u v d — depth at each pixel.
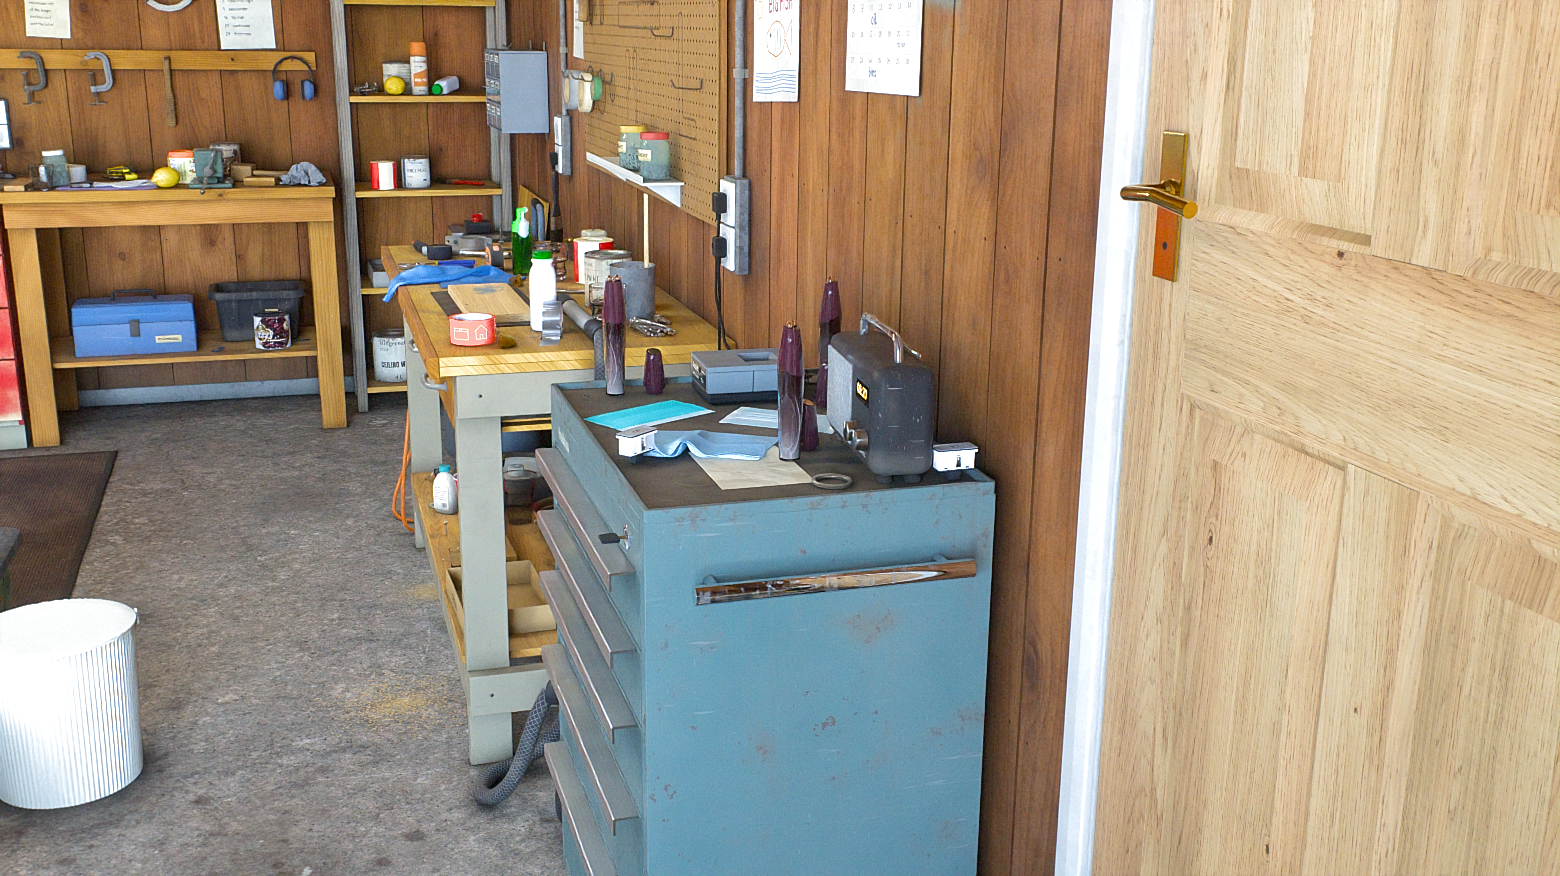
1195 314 1.527
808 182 2.640
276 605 4.115
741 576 1.865
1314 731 1.408
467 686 3.209
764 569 1.872
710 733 1.907
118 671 3.084
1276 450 1.433
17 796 3.057
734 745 1.922
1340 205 1.318
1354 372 1.302
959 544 1.946
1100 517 1.713
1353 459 1.311
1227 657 1.521
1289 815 1.448
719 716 1.905
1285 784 1.448
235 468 5.346
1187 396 1.553
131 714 3.143
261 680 3.653
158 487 5.122
